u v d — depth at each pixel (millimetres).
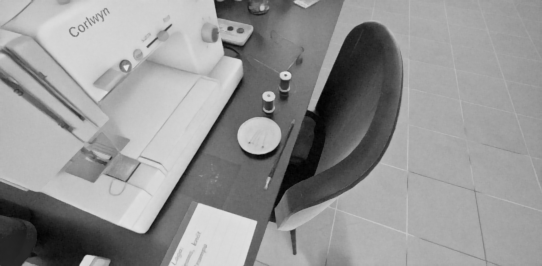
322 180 311
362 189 1165
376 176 1207
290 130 487
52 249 359
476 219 1089
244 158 455
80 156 355
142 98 427
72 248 360
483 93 1566
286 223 418
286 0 816
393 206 1119
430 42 1892
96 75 263
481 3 2276
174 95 432
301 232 1045
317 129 768
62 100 244
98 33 252
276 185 424
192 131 414
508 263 986
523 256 1003
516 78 1657
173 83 450
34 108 212
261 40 678
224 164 447
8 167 206
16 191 410
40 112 217
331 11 778
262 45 665
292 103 539
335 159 504
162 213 392
